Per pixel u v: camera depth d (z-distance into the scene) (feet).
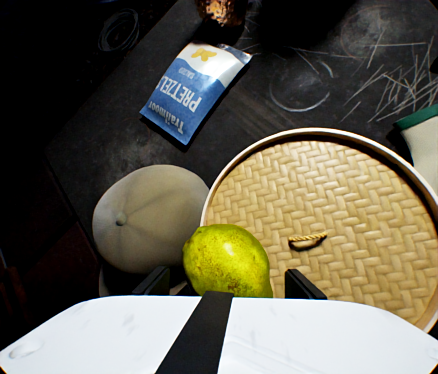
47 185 1.436
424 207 0.531
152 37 1.380
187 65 1.072
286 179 0.633
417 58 0.882
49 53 4.557
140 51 1.389
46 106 4.236
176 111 1.078
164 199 0.805
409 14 0.924
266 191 0.644
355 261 0.538
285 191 0.626
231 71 1.059
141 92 1.317
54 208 1.375
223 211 0.683
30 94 4.481
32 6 5.216
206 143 1.110
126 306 0.173
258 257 0.482
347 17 1.009
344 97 0.943
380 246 0.531
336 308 0.173
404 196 0.545
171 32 1.338
